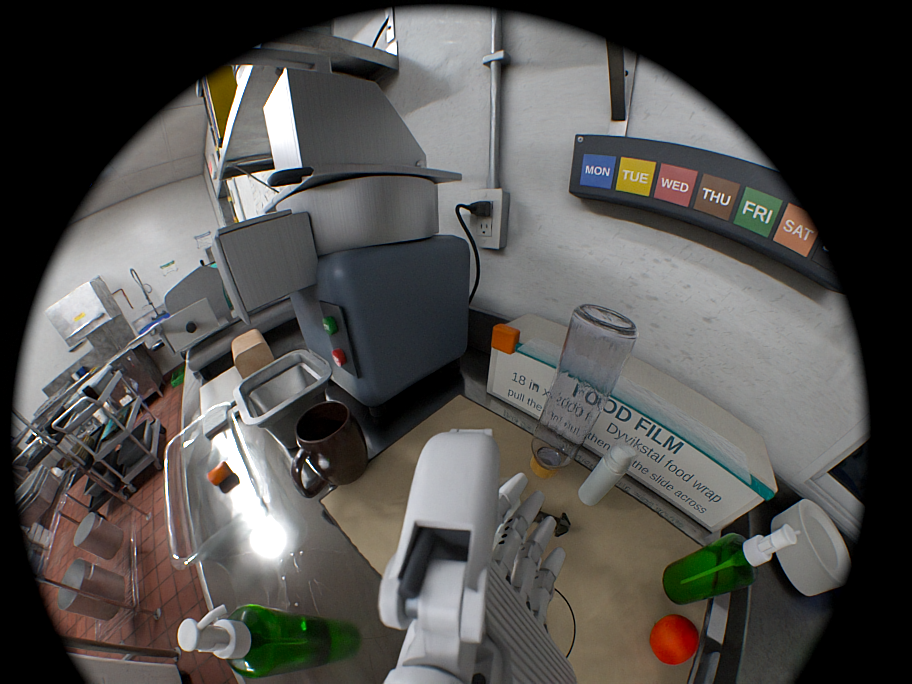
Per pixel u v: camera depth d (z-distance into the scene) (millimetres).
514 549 126
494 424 410
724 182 96
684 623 148
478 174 323
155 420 1633
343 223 219
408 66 195
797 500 180
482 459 50
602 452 348
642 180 160
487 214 337
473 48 136
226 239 157
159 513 1165
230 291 217
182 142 755
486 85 184
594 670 169
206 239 2081
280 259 214
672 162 122
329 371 356
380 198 209
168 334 448
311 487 300
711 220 134
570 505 305
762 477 161
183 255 1955
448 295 372
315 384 335
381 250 255
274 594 232
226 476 334
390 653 199
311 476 349
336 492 330
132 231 1232
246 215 1195
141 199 1095
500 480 338
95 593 460
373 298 280
